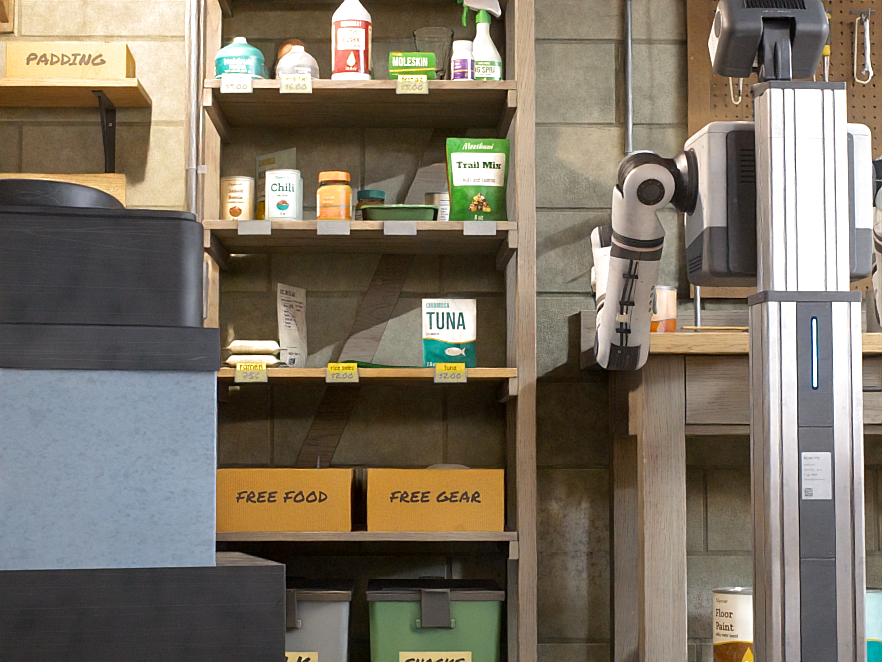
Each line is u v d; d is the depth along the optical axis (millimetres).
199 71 3815
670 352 3570
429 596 3765
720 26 3159
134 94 4131
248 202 3927
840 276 2945
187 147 3802
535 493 3765
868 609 3865
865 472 4267
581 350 4247
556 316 4279
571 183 4302
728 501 4254
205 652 2495
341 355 4238
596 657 4221
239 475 3764
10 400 2444
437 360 3832
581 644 4224
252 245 4081
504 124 4025
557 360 4270
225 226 3792
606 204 4300
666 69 4328
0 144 4278
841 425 2911
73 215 2490
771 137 2952
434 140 4280
